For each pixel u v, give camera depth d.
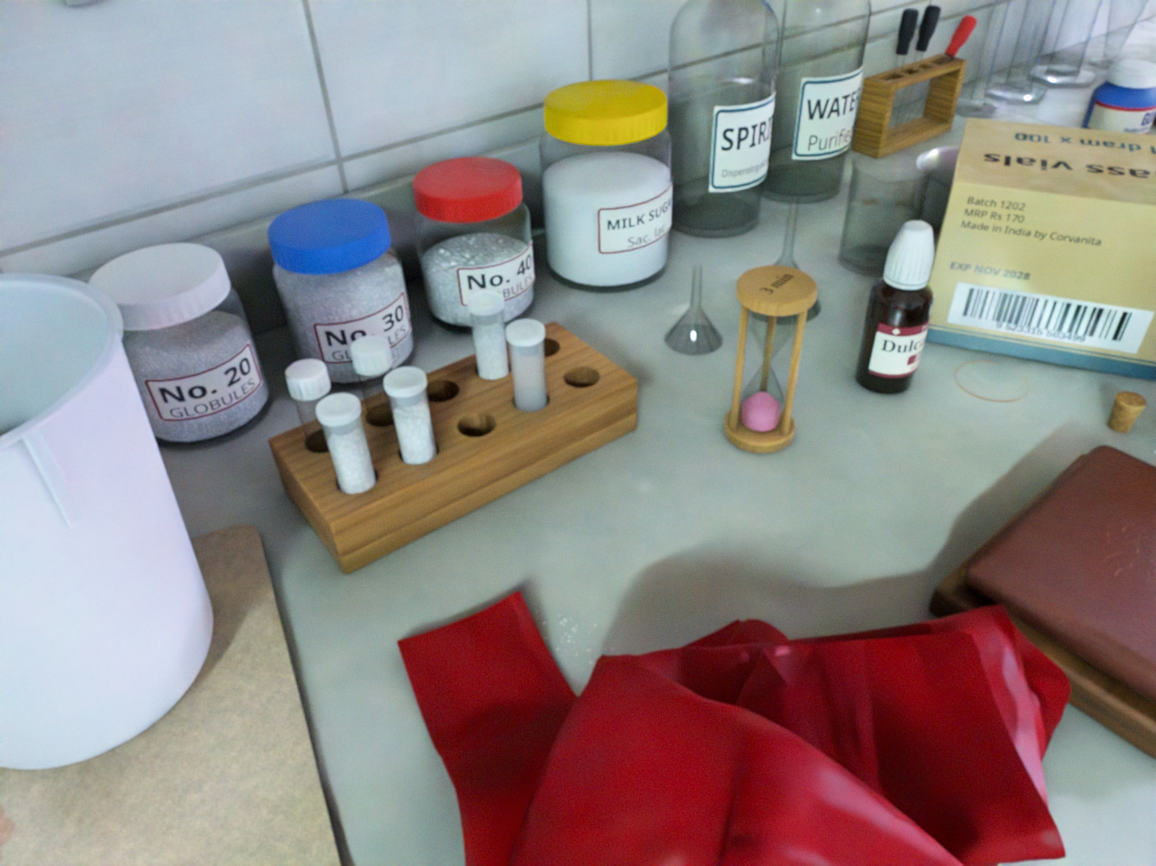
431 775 0.317
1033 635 0.336
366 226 0.473
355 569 0.396
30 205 0.459
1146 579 0.336
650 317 0.559
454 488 0.408
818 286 0.582
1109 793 0.303
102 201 0.479
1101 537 0.353
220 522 0.426
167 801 0.309
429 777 0.317
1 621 0.259
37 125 0.444
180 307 0.425
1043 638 0.335
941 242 0.485
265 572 0.393
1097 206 0.443
